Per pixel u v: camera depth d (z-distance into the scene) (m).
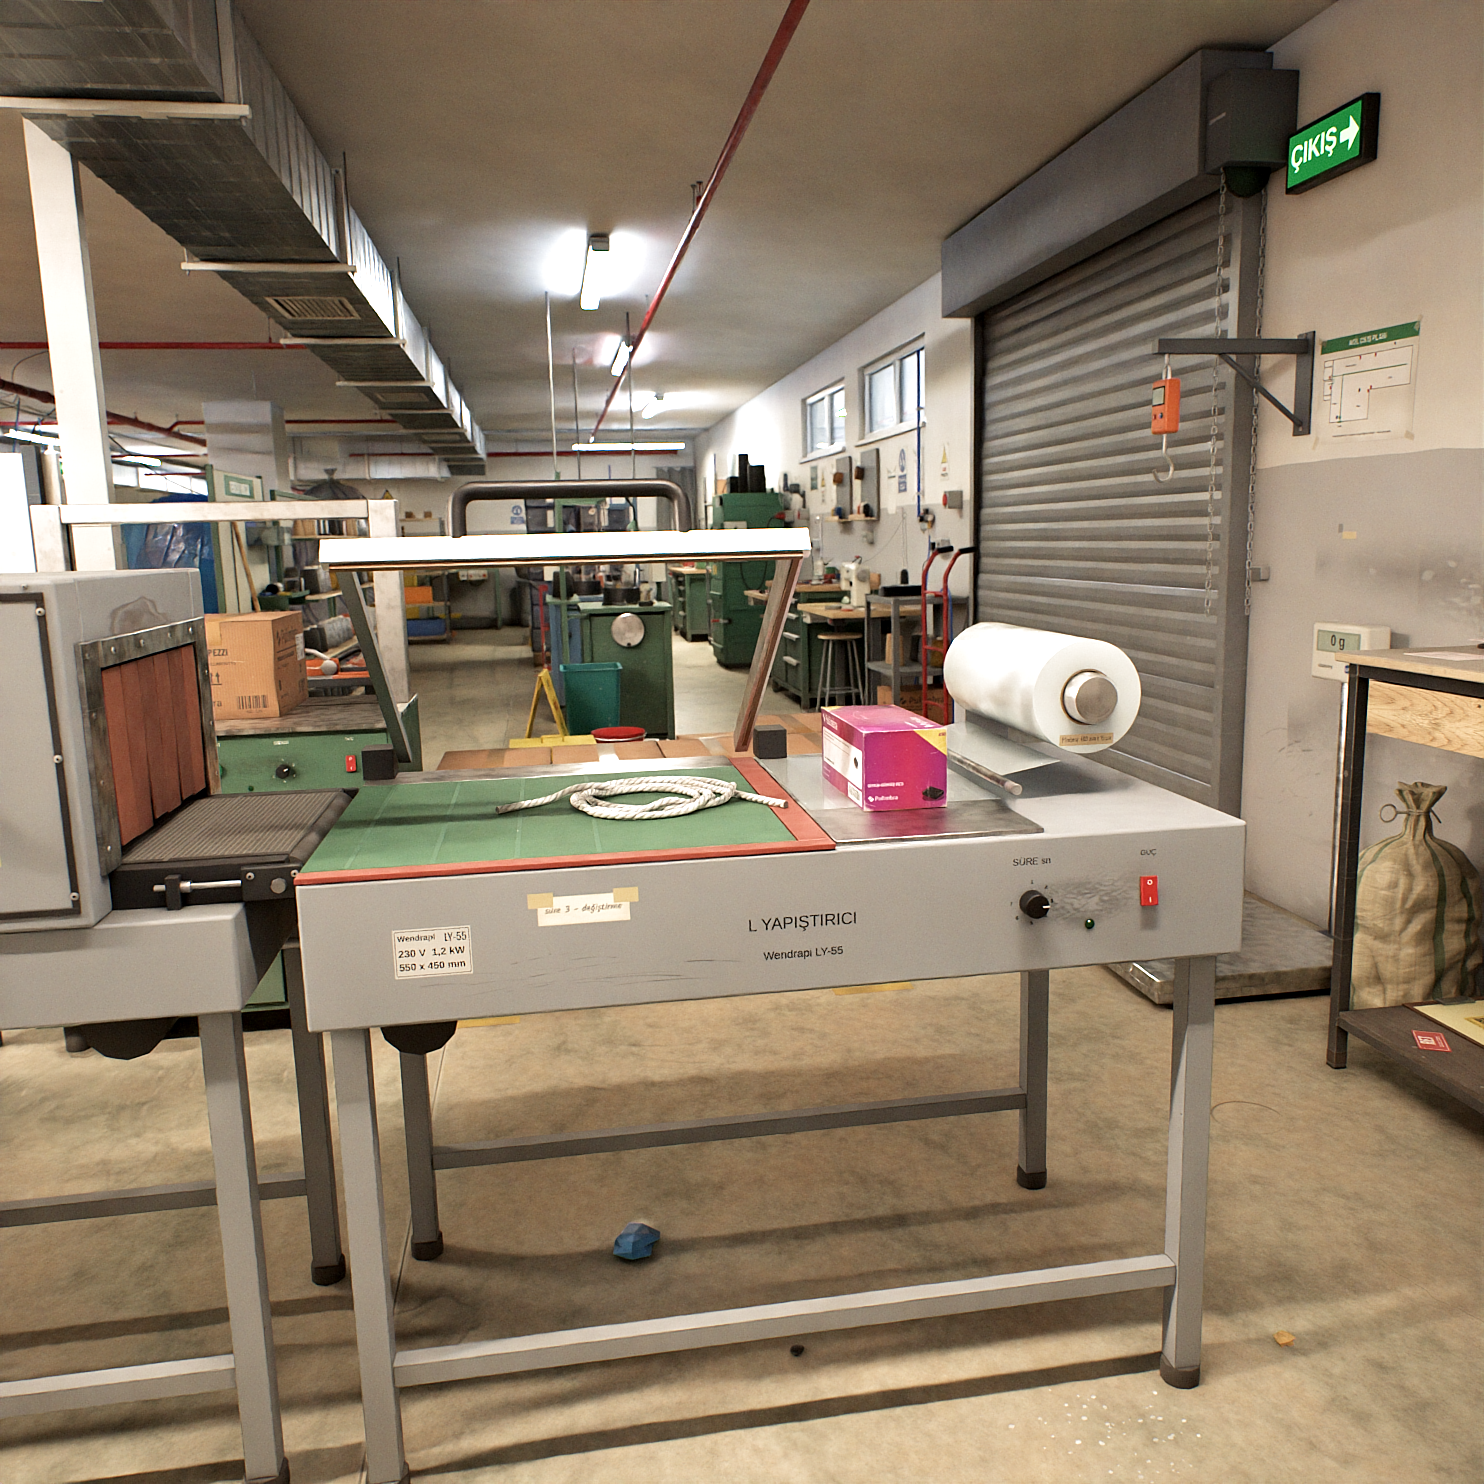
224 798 1.885
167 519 3.181
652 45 3.662
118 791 1.503
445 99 4.066
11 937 1.413
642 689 7.024
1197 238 4.224
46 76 2.769
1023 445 5.787
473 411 13.747
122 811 1.512
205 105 2.921
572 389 11.964
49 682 1.366
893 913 1.549
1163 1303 1.791
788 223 5.794
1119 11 3.502
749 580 11.424
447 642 15.224
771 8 3.426
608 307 7.781
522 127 4.359
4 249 5.923
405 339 6.340
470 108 4.156
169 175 3.523
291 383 11.022
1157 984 3.123
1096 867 1.586
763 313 8.124
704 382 11.673
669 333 8.827
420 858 1.498
